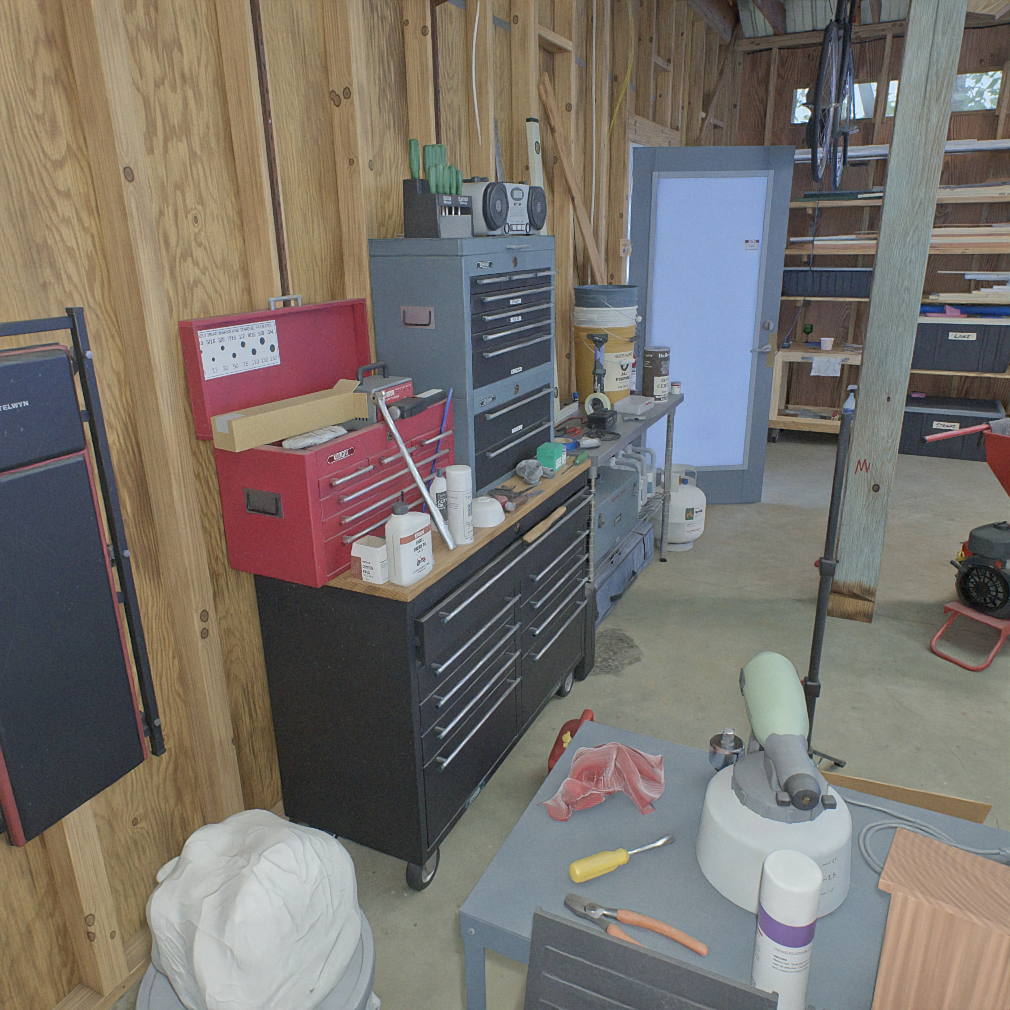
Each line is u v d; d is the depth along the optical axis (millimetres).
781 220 4523
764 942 926
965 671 3153
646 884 1140
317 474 1725
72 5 1511
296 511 1738
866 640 3399
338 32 2159
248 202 1969
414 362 2261
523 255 2422
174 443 1788
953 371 5814
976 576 3222
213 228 1921
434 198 2088
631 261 4522
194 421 1794
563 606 2725
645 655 3306
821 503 5084
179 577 1889
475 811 2433
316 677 1977
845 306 6562
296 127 2130
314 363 2139
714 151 4370
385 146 2491
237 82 1877
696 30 5379
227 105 1912
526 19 3078
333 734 2014
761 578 4013
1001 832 1229
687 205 4465
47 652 1509
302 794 2144
